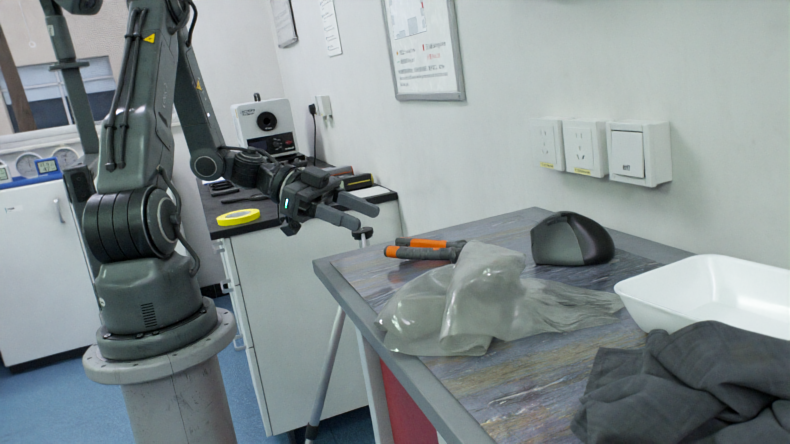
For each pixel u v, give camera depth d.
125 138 0.760
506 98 1.231
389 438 1.112
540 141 1.079
